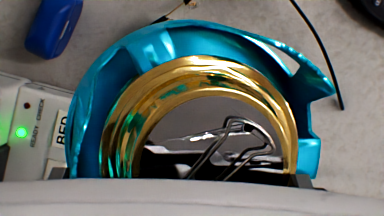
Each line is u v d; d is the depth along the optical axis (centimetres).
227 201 7.9
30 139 59.3
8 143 59.6
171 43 27.7
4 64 63.3
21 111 59.1
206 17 60.8
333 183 61.3
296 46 60.2
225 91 26.3
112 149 27.6
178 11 61.0
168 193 8.0
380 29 59.2
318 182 61.5
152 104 26.5
